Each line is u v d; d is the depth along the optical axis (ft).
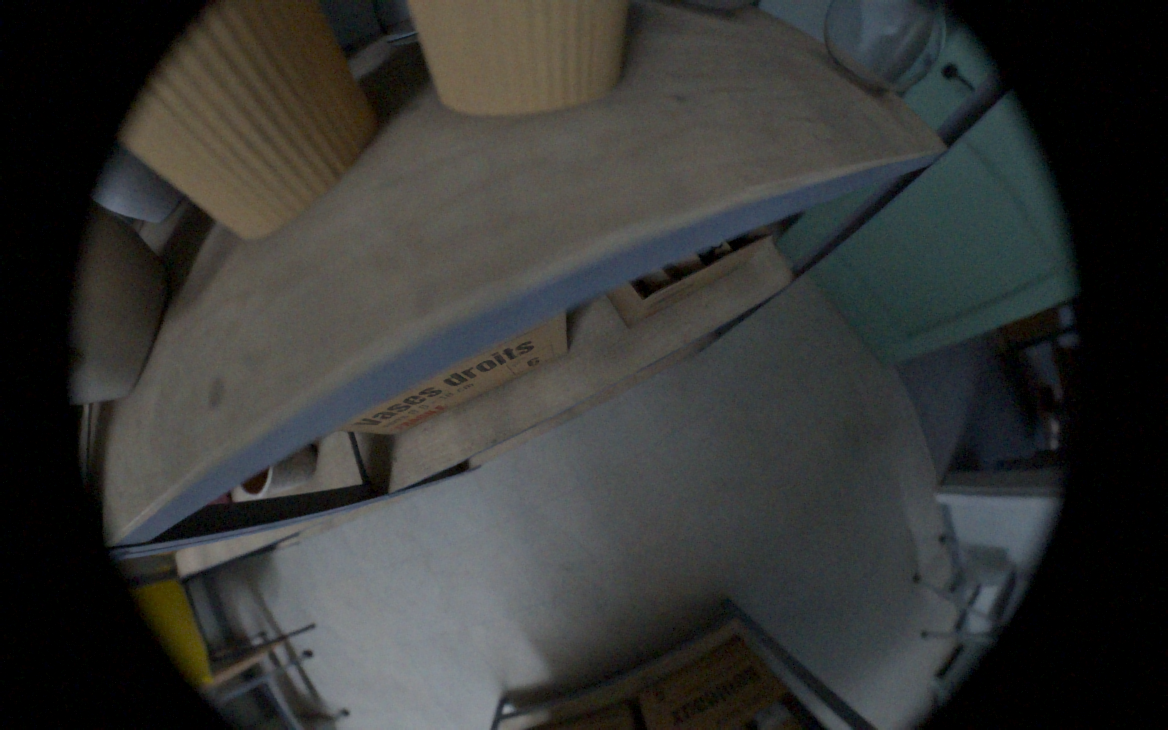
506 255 0.245
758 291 1.724
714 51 0.439
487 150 0.292
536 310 0.312
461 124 0.313
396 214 0.263
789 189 0.315
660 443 3.133
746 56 0.450
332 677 1.948
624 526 2.863
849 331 3.580
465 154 0.291
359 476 1.359
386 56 0.453
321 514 0.897
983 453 2.805
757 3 0.821
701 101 0.342
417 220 0.260
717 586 2.611
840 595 2.407
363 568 2.585
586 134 0.301
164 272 0.238
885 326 3.007
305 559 2.526
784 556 2.673
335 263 0.247
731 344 3.487
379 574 2.581
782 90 0.394
